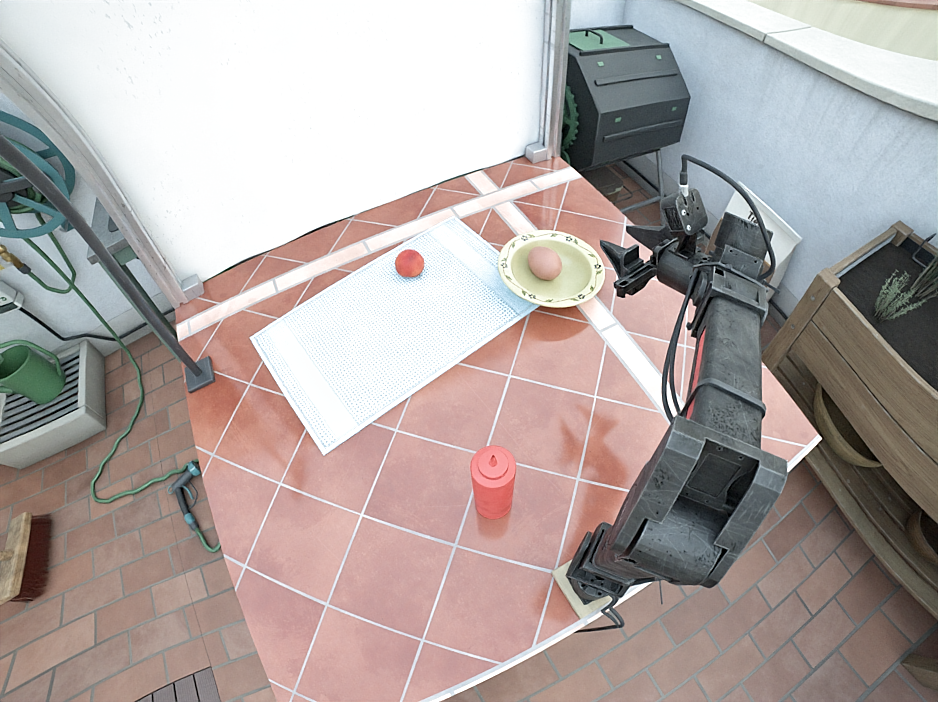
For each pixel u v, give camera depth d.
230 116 0.741
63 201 0.469
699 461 0.286
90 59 0.554
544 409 0.793
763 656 1.210
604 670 1.244
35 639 1.270
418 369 0.838
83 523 1.486
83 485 1.574
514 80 0.990
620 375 0.824
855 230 1.366
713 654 1.235
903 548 1.166
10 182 1.078
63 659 1.236
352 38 0.743
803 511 1.470
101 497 1.549
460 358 0.848
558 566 0.653
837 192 1.373
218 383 0.834
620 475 0.725
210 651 1.264
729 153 1.788
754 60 1.422
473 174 1.140
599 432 0.767
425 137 1.005
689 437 0.273
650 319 0.888
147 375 1.871
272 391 0.823
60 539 1.449
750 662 1.204
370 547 0.674
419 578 0.649
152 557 1.431
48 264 1.473
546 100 1.046
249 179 0.864
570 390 0.811
